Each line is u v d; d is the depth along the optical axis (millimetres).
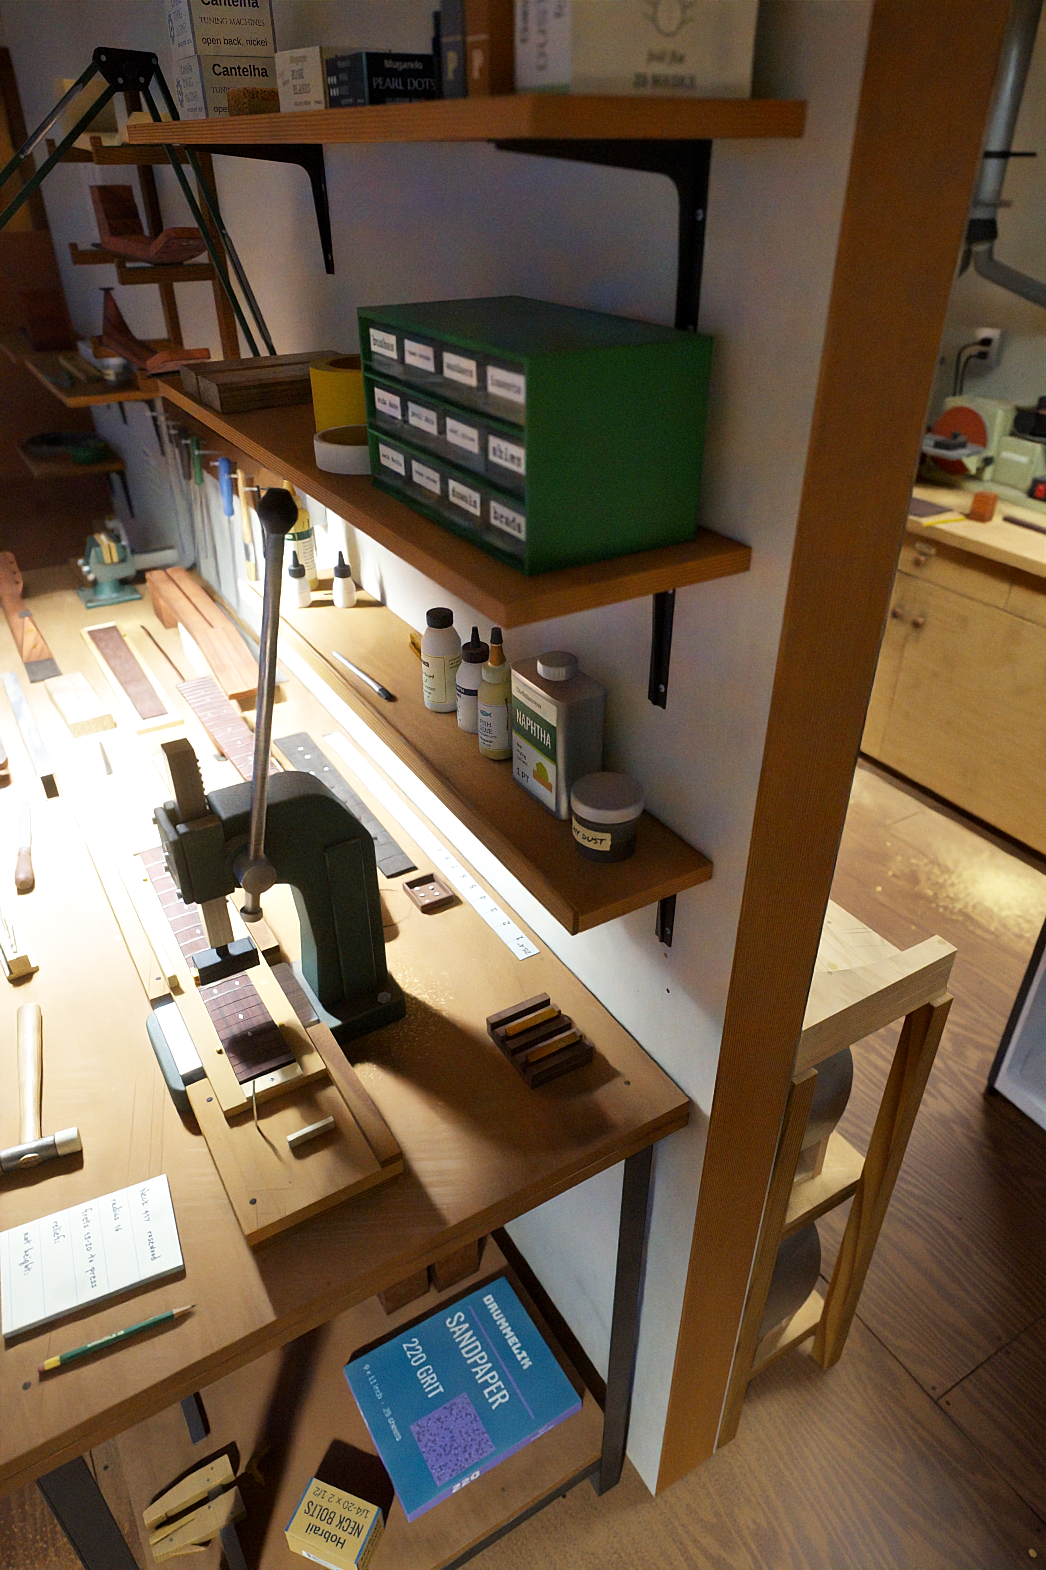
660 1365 1377
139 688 1847
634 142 656
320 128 745
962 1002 2444
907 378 706
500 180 909
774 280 673
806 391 676
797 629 770
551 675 937
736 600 797
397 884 1383
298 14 1158
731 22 577
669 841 953
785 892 936
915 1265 1869
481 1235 976
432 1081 1091
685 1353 1337
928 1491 1554
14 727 1761
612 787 910
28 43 2413
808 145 620
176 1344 851
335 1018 1124
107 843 1387
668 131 572
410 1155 1011
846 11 573
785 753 836
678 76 576
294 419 1124
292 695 1863
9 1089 1083
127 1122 1046
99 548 2170
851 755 888
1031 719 2748
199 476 1988
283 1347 1604
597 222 811
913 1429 1630
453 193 983
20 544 3210
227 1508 1394
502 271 948
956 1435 1622
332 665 1279
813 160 620
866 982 1170
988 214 2886
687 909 988
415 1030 1154
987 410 2992
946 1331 1765
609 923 1137
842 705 846
